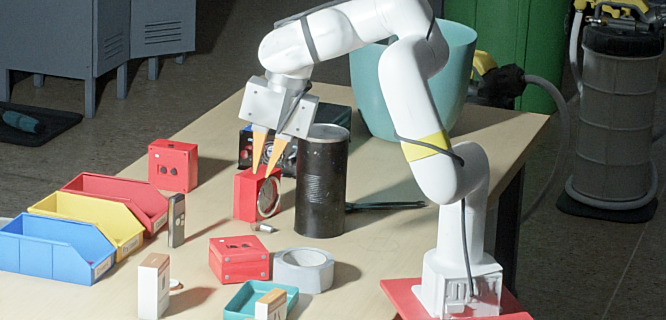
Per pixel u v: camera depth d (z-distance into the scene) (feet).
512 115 13.581
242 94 13.786
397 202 11.446
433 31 9.277
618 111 18.416
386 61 9.028
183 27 22.318
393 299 9.686
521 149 12.761
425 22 9.259
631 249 17.865
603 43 18.261
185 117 21.536
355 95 12.794
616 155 18.572
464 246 9.328
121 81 22.083
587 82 18.589
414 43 9.102
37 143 20.114
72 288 9.887
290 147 11.873
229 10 26.993
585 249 17.810
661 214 18.931
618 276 17.132
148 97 22.290
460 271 9.461
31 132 20.560
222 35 25.489
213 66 23.845
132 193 11.004
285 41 9.425
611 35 18.217
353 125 13.132
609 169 18.633
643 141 18.636
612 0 18.385
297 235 10.871
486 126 13.269
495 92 15.546
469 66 12.650
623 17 18.238
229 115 13.231
